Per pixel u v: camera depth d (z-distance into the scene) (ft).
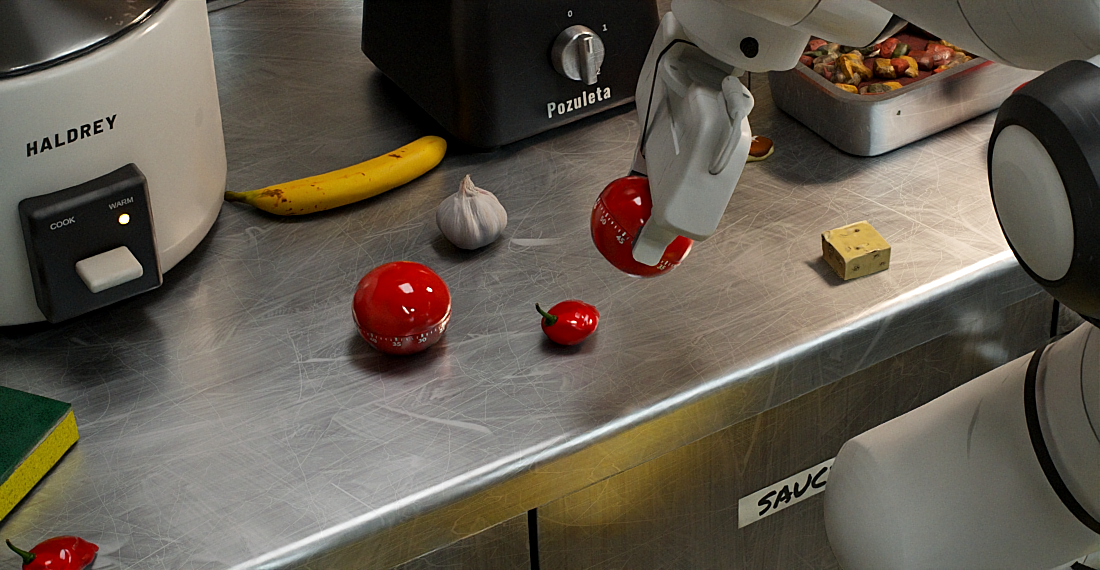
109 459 5.044
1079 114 3.054
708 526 5.459
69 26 5.134
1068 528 3.765
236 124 6.179
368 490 4.932
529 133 5.987
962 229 5.650
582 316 5.290
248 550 4.787
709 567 5.537
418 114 6.183
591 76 5.890
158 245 5.440
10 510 4.885
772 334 5.330
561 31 5.900
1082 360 3.551
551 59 5.909
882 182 5.834
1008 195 3.153
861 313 5.387
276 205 5.761
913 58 6.019
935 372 5.631
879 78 5.954
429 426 5.102
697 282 5.509
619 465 5.159
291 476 4.978
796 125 6.070
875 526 3.956
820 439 5.521
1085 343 3.561
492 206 5.601
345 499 4.910
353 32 6.565
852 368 5.423
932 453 3.924
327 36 6.552
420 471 4.977
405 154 5.860
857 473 4.003
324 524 4.846
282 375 5.271
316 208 5.771
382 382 5.237
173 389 5.242
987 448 3.835
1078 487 3.649
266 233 5.746
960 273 5.505
